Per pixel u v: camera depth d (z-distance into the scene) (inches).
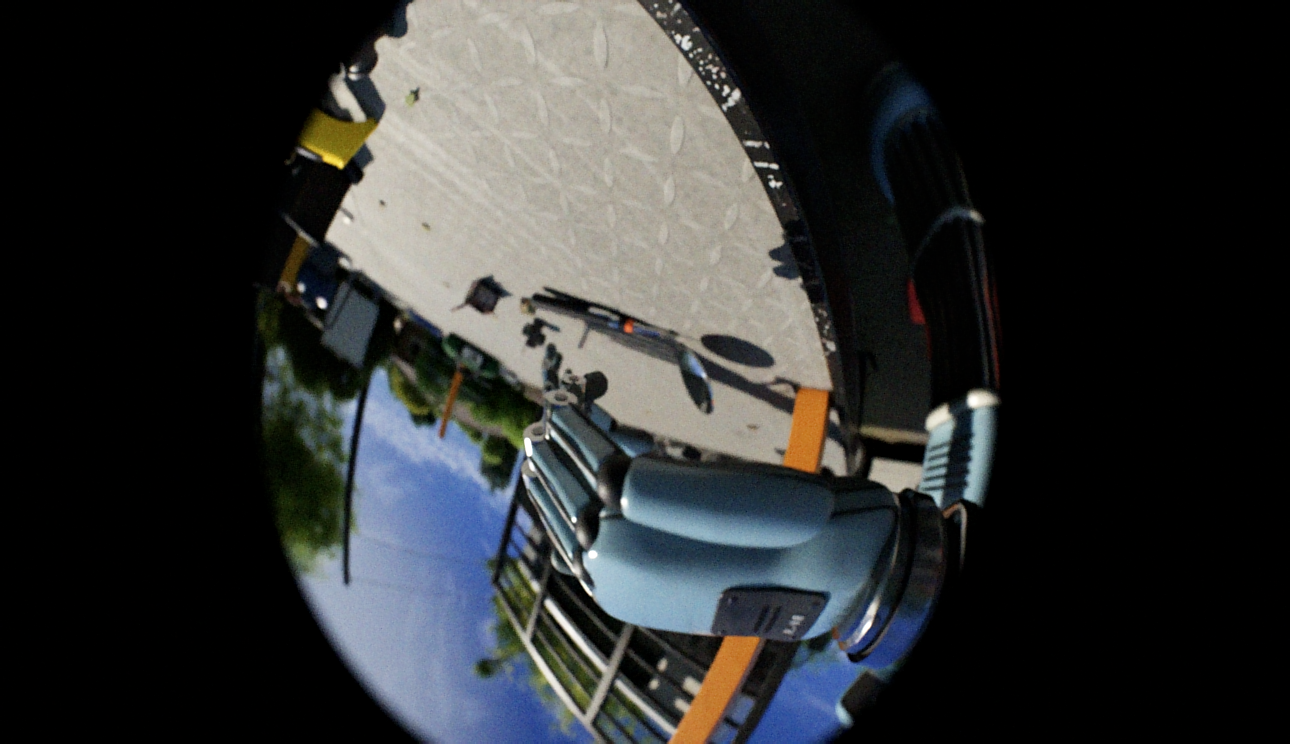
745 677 10.61
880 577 2.19
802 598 2.70
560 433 4.71
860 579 2.38
